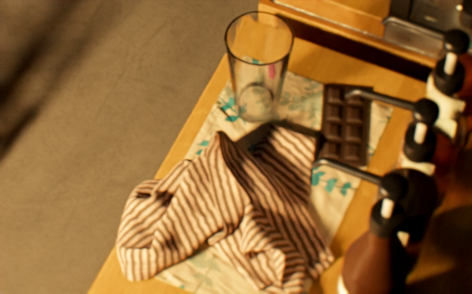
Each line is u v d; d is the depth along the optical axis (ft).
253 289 5.564
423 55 6.368
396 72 6.505
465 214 5.749
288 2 6.556
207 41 10.156
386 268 4.877
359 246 4.909
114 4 10.405
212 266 5.638
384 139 6.004
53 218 9.253
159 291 5.576
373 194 5.830
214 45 10.131
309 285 5.566
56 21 10.319
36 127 9.724
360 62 6.272
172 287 5.586
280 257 5.540
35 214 9.277
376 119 6.068
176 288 5.582
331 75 6.231
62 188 9.401
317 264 5.613
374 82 6.198
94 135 9.667
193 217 5.701
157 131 9.671
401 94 6.152
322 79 6.218
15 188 9.411
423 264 5.607
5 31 10.275
